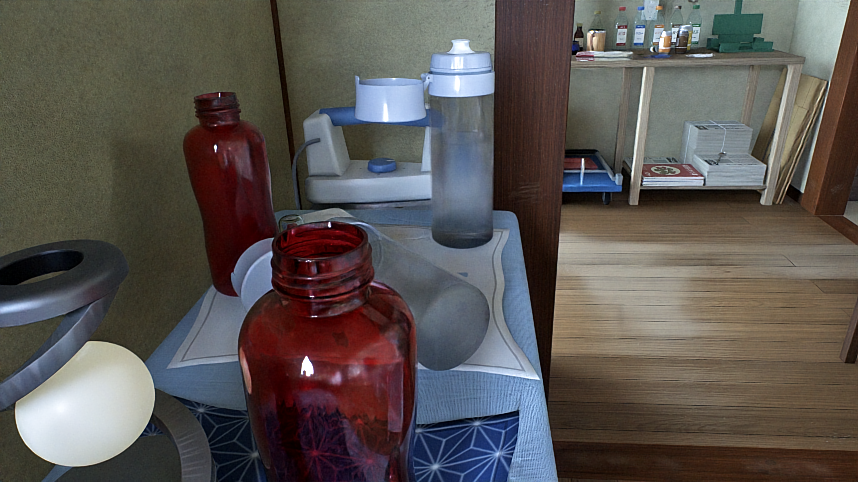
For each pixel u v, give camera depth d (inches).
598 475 53.88
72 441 10.89
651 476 53.62
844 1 100.34
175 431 13.58
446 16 38.37
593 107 125.62
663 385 65.30
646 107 107.94
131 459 14.09
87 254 11.09
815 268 89.54
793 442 56.98
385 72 40.12
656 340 73.25
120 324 22.60
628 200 116.77
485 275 24.56
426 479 14.68
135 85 23.48
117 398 11.28
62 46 19.36
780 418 60.05
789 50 118.04
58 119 19.20
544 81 39.27
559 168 41.61
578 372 67.81
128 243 23.09
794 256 93.42
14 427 17.46
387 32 39.05
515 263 25.64
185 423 13.77
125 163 22.85
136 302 23.65
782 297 81.96
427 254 26.66
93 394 11.03
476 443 15.75
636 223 107.25
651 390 64.57
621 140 126.39
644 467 54.61
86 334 10.21
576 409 62.09
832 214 108.26
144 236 24.19
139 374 11.91
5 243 17.08
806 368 67.39
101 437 11.11
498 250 26.76
